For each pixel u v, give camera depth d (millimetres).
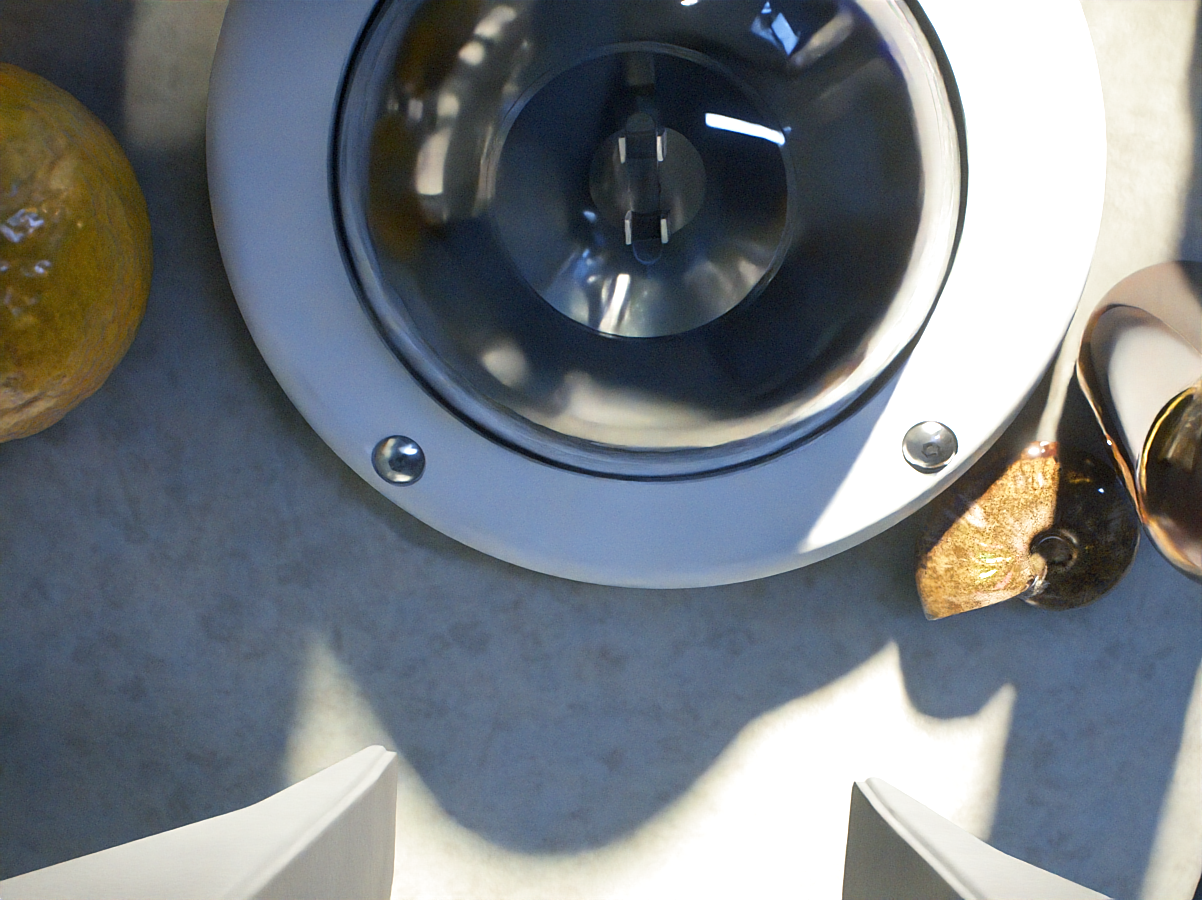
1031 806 343
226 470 308
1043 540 301
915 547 304
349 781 123
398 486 290
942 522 299
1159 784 338
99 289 248
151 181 277
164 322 292
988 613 318
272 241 265
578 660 328
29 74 245
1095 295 282
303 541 316
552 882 360
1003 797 342
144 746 345
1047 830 346
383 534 315
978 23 241
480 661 330
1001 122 249
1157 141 266
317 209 262
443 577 319
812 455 283
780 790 344
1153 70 259
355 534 315
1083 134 250
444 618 324
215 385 299
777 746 338
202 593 323
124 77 266
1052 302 266
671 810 348
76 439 305
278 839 103
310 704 337
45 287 240
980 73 245
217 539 317
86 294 246
